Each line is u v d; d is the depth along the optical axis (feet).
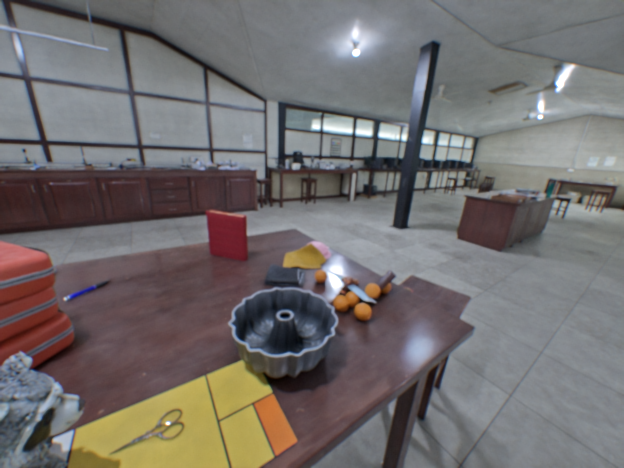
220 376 1.783
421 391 2.792
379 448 3.694
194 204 14.650
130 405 1.555
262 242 4.361
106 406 1.540
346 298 2.574
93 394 1.608
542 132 30.854
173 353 1.959
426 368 1.997
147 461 1.283
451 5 9.391
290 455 1.347
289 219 15.491
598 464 3.632
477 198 12.385
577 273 10.066
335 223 15.187
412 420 2.911
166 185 13.544
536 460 3.644
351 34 10.879
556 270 10.241
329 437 1.443
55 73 11.631
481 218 12.421
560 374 5.169
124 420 1.466
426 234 14.038
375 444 3.742
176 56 14.019
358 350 2.094
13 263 1.587
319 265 3.567
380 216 17.514
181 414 1.506
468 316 6.923
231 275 3.191
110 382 1.694
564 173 29.759
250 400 1.626
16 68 10.936
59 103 11.980
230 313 2.466
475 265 10.289
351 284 2.810
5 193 10.270
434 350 2.139
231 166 16.839
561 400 4.598
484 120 27.307
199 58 14.385
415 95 12.833
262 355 1.634
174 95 14.486
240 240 3.515
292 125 31.567
